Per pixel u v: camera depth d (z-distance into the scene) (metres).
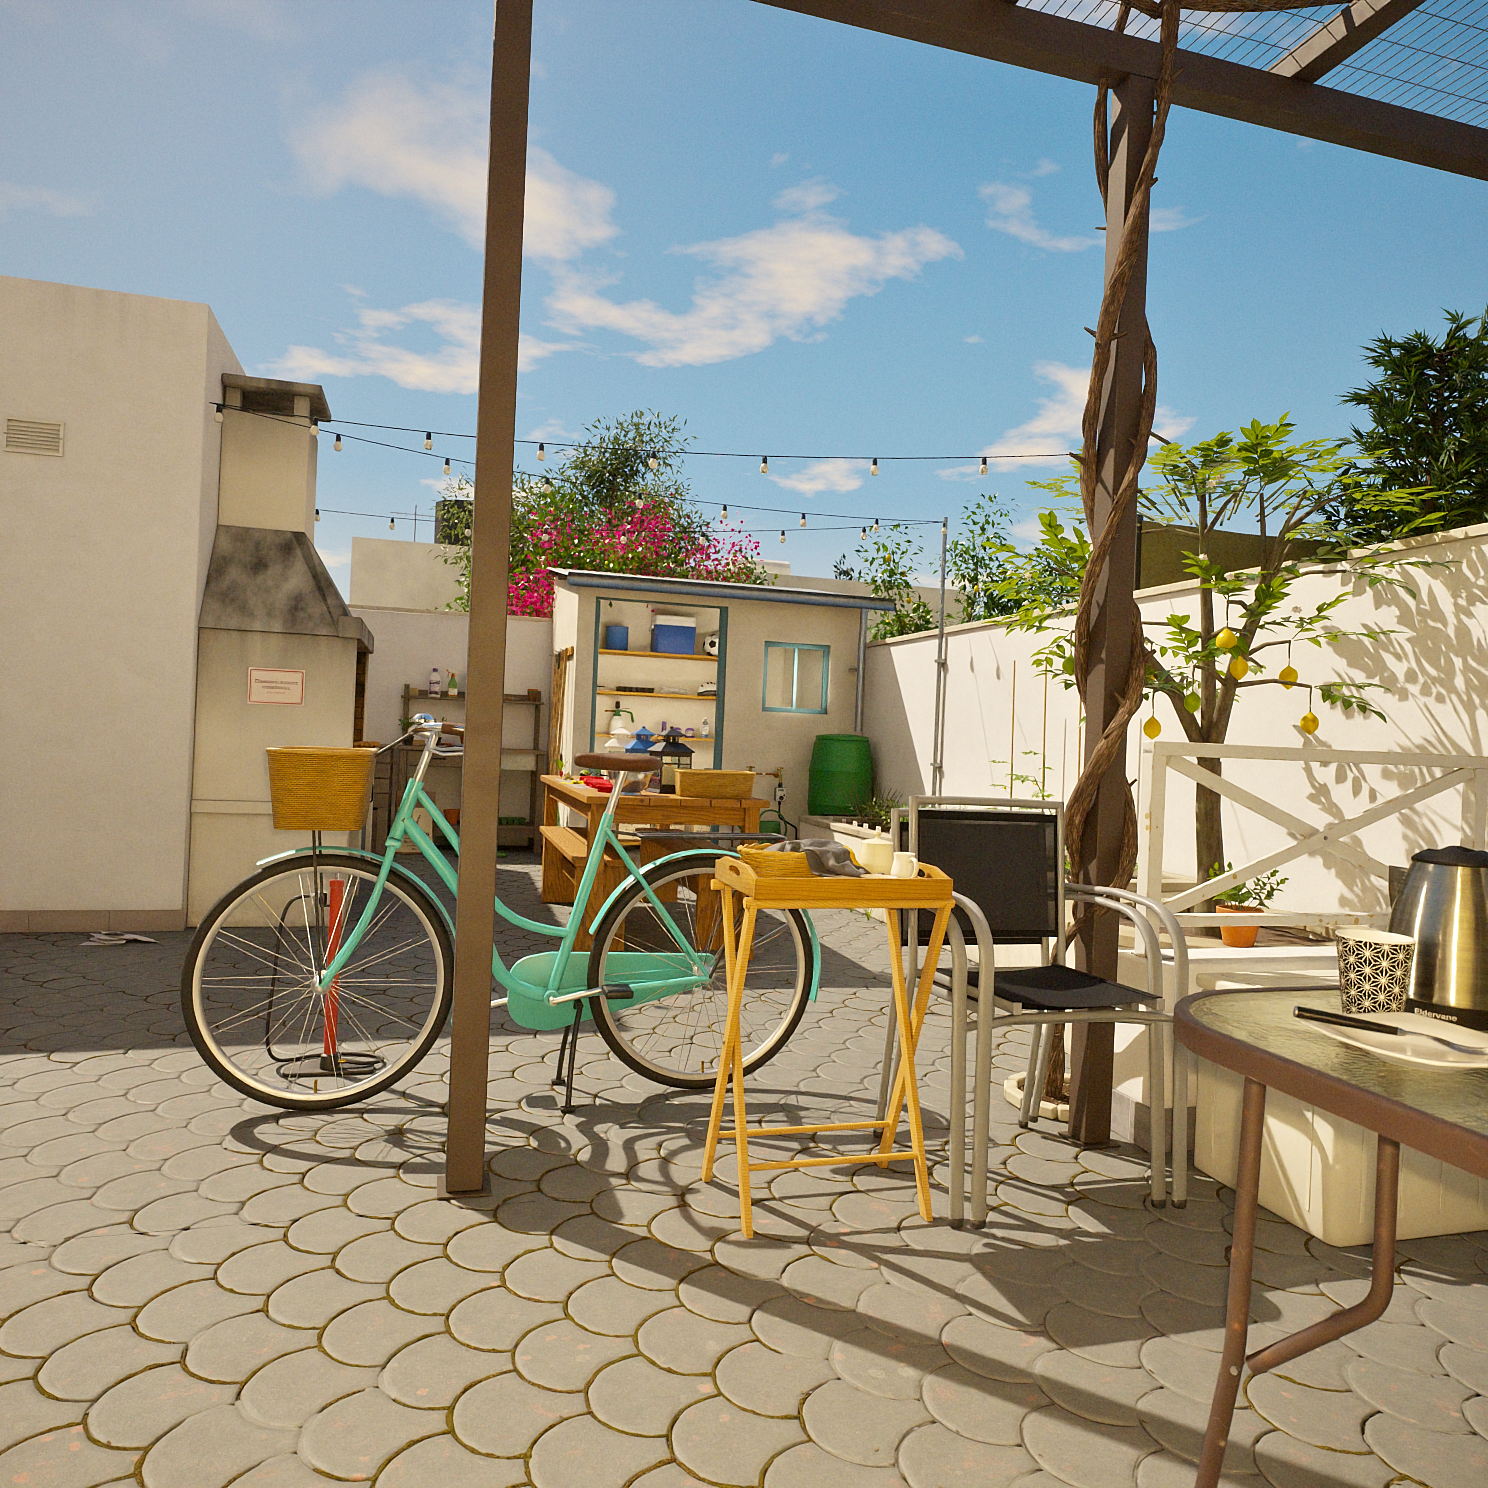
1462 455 5.120
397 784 9.166
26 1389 1.609
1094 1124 2.789
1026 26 2.692
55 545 4.923
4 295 4.854
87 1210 2.195
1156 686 3.519
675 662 9.783
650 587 7.842
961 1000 2.313
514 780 9.442
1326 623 4.102
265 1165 2.454
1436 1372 1.813
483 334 2.330
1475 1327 1.965
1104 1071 2.795
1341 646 4.029
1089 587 2.790
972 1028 2.330
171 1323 1.800
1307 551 5.796
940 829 2.707
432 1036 2.880
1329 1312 1.997
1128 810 2.826
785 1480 1.481
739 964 2.251
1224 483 3.380
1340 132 3.004
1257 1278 2.115
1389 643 3.827
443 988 2.890
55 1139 2.555
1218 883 2.914
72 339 4.932
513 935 5.319
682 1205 2.332
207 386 5.142
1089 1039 2.783
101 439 4.970
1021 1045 3.720
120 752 5.009
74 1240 2.069
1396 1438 1.631
